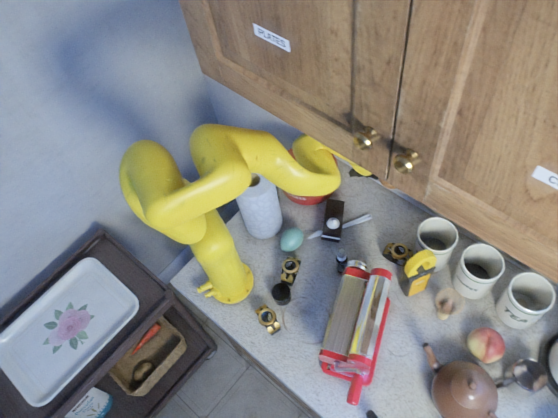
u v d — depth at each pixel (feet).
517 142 1.892
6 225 4.884
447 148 2.232
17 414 4.708
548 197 1.988
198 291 4.341
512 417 3.648
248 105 5.684
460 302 4.140
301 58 2.467
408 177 2.566
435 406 3.611
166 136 6.026
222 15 2.683
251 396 6.788
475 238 4.411
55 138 4.790
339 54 2.260
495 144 1.979
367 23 1.979
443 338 4.001
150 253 7.089
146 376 6.521
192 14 2.891
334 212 4.543
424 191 2.558
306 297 4.314
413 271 3.795
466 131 2.056
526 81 1.671
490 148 2.014
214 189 2.661
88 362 4.899
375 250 4.476
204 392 6.885
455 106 1.999
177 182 2.716
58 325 5.130
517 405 3.686
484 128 1.958
